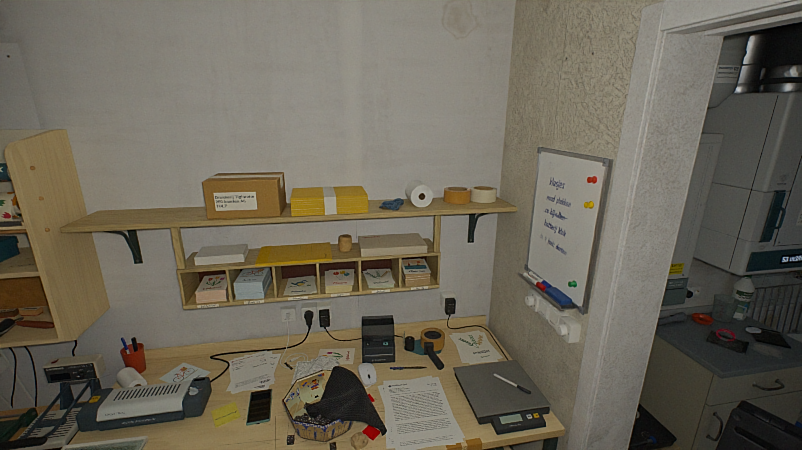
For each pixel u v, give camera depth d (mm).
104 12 1189
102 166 1310
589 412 1114
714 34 822
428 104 1467
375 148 1476
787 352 1729
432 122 1490
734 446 1412
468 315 1787
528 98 1367
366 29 1349
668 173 920
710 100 1416
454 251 1674
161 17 1221
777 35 1374
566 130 1163
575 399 1168
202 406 1236
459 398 1329
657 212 948
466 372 1404
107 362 1513
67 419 1304
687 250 1584
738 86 1529
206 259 1329
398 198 1436
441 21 1390
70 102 1239
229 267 1321
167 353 1526
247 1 1254
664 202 943
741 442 1398
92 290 1348
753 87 1512
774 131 1366
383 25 1356
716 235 1589
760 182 1418
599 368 1072
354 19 1332
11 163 1035
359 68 1381
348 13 1323
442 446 1139
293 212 1285
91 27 1193
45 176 1151
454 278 1714
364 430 1183
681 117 883
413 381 1408
